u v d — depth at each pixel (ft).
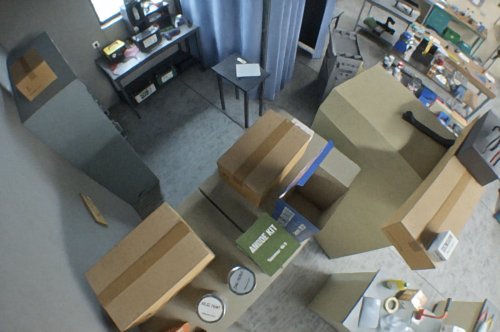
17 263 1.528
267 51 8.725
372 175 3.993
